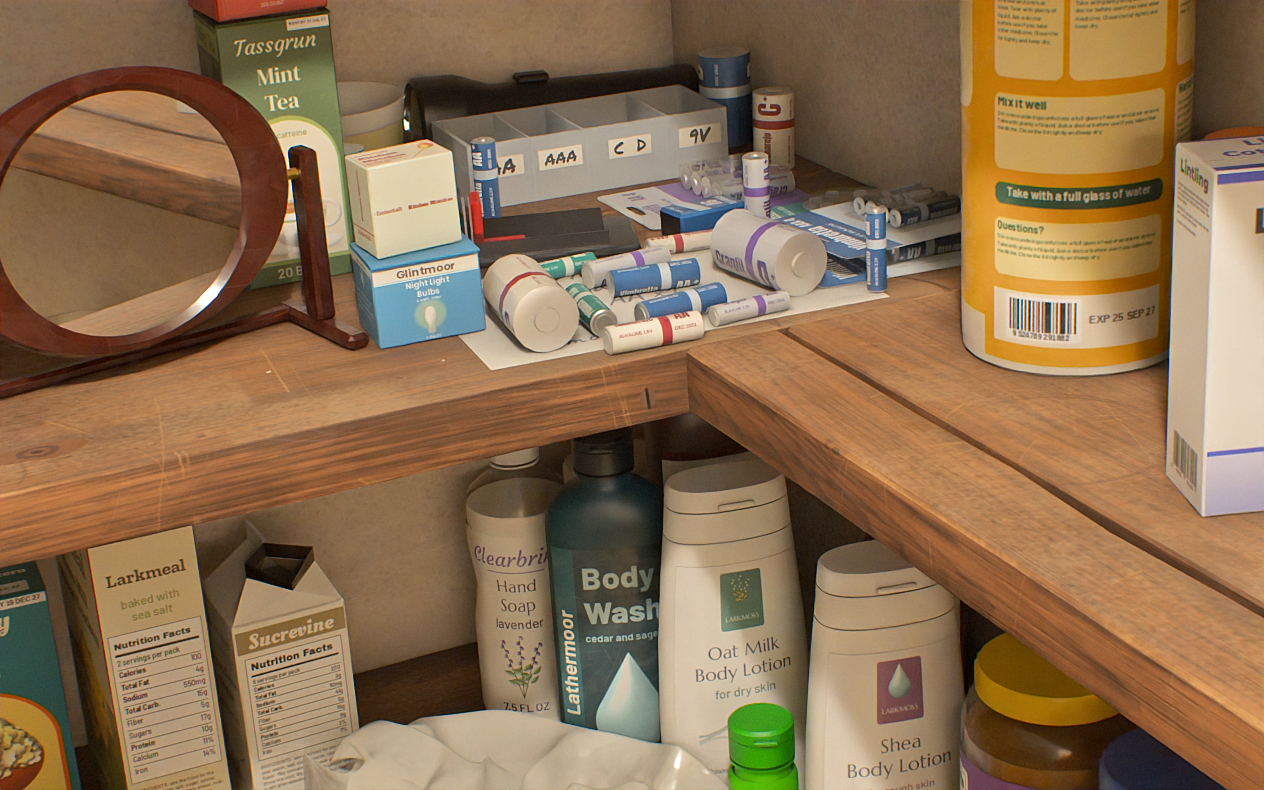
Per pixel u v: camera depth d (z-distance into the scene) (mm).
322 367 1088
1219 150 836
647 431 1402
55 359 1124
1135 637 777
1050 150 974
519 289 1084
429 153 1097
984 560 857
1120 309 999
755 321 1113
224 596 1359
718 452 1390
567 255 1224
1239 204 817
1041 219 988
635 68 1543
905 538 913
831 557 1183
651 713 1384
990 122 989
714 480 1289
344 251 1225
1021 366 1019
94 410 1052
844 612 1169
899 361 1047
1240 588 806
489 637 1466
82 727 1524
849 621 1170
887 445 952
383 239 1095
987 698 1132
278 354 1110
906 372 1033
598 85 1446
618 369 1070
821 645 1183
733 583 1293
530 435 1061
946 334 1078
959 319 1097
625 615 1357
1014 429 960
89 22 1376
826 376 1034
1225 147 840
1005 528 866
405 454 1036
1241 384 844
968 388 1009
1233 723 728
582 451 1326
